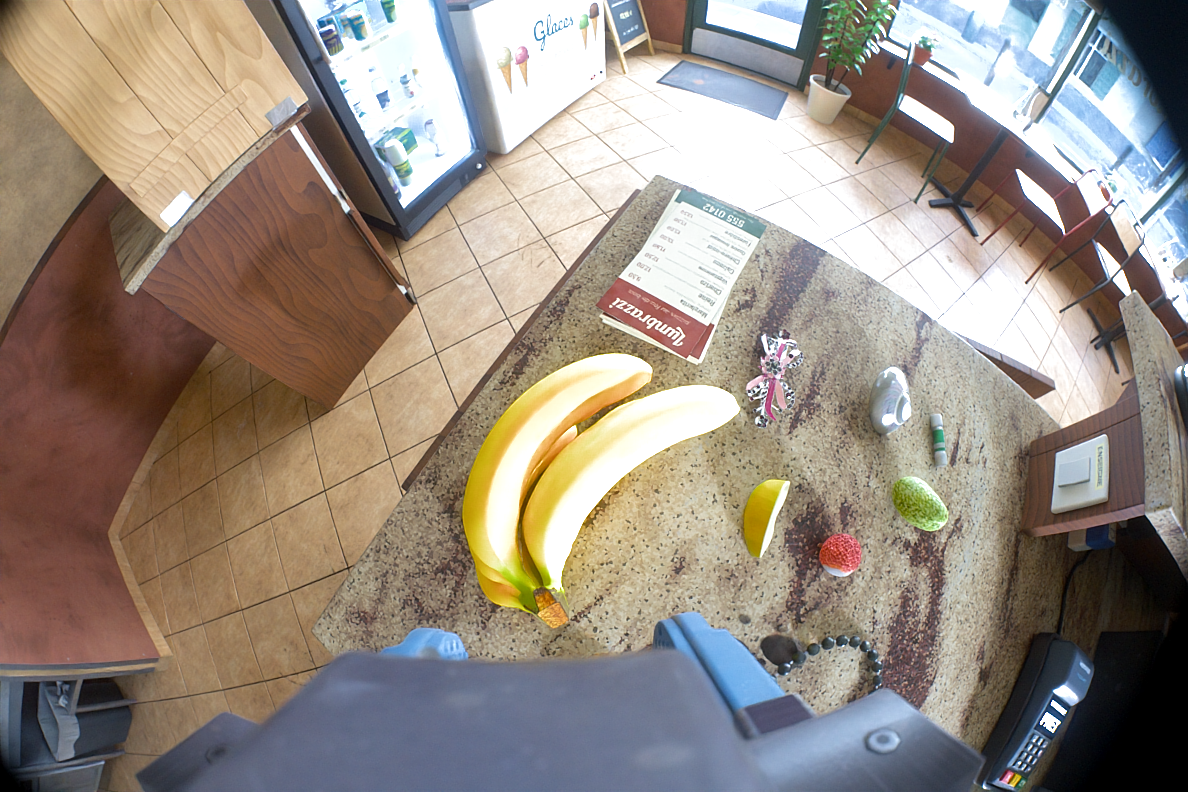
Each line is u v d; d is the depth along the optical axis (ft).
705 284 1.188
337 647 0.898
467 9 3.583
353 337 4.392
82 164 2.075
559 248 5.216
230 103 1.817
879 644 0.732
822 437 0.996
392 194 4.635
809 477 0.959
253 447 4.546
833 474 0.950
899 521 0.860
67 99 0.842
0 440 1.939
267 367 3.464
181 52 1.337
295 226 2.998
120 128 1.277
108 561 3.550
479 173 5.941
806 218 5.083
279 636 3.511
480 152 5.526
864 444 0.968
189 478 4.467
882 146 5.821
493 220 5.581
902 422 0.897
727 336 1.155
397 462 4.264
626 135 6.185
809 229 4.992
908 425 0.964
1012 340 3.852
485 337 4.777
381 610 0.939
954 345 1.039
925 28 3.432
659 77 7.116
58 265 2.307
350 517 4.055
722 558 0.911
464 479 1.070
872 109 5.830
